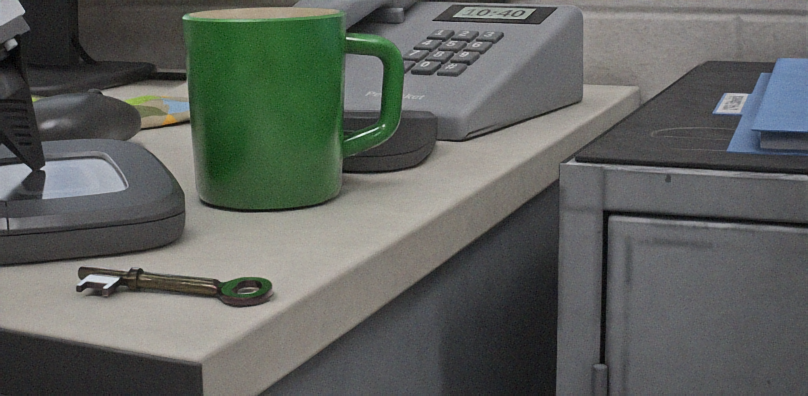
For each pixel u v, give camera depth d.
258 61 0.576
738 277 0.562
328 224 0.564
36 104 0.716
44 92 0.987
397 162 0.680
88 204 0.515
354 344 0.550
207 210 0.596
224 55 0.580
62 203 0.514
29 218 0.497
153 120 0.839
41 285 0.469
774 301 0.556
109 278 0.457
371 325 0.567
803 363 0.553
